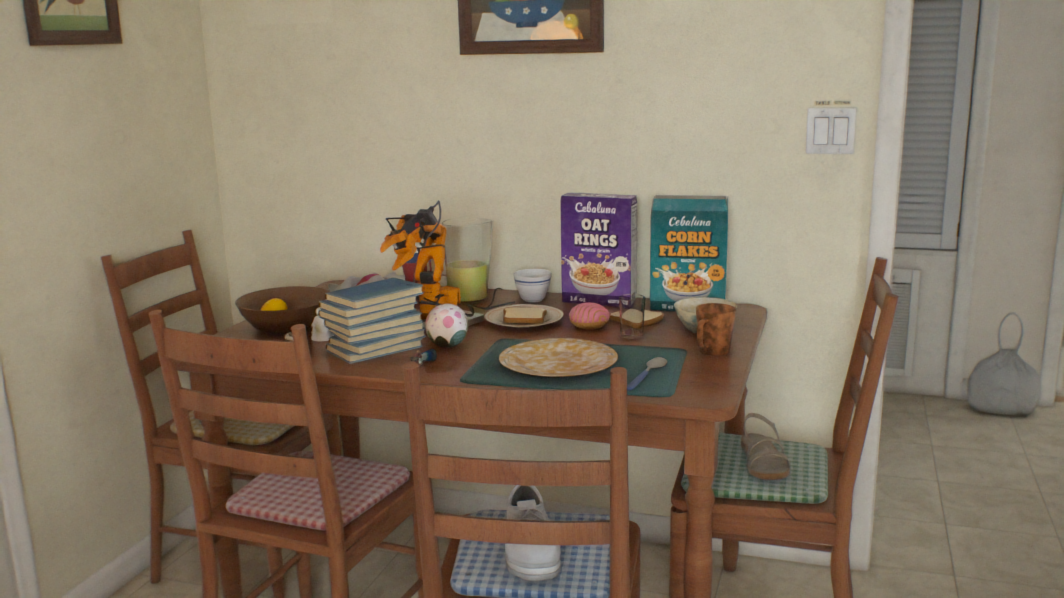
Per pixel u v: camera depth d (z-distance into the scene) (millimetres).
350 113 2855
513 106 2699
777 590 2637
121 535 2733
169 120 2819
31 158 2352
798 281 2582
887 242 2479
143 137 2719
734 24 2466
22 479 2385
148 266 2675
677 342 2294
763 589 2643
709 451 1948
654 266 2528
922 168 3797
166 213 2831
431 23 2710
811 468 2283
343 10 2780
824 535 2127
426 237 2253
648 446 1997
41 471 2441
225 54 2932
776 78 2468
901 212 3866
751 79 2488
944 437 3590
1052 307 3756
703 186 2595
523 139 2714
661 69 2550
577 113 2648
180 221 2893
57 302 2457
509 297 2722
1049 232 3705
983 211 3757
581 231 2586
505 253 2819
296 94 2893
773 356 2655
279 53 2876
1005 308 3822
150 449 2615
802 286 2582
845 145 2454
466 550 1955
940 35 3667
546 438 2932
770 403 2691
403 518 2276
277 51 2876
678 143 2586
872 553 2811
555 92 2652
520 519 1889
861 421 2037
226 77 2951
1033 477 3257
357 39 2789
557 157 2697
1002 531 2916
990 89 3629
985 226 3768
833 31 2400
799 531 2140
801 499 2150
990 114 3663
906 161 3806
